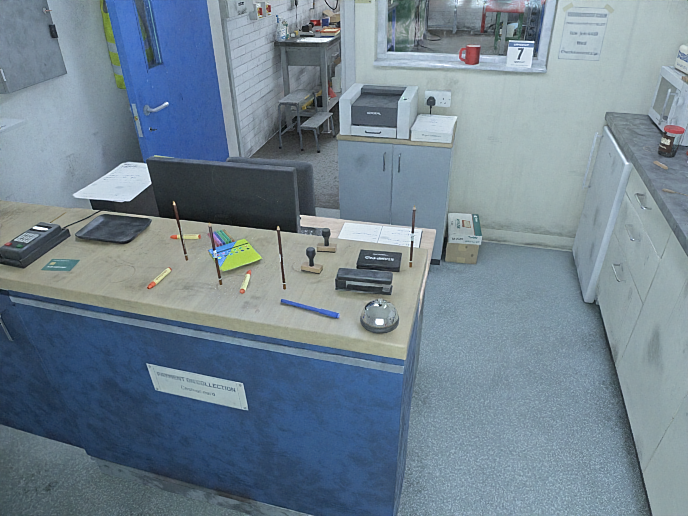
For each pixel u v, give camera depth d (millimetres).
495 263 3020
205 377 1335
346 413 1264
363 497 1457
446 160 2597
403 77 2812
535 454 1895
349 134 2676
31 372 1618
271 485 1557
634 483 1770
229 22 3902
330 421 1299
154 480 1777
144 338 1317
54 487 1811
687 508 1307
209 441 1511
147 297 1165
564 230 3051
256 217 1548
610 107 2606
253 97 4512
